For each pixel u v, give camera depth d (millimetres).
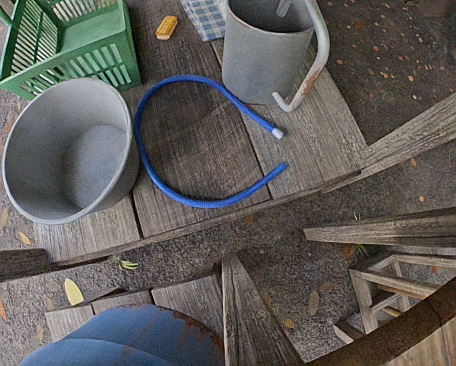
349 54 824
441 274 611
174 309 370
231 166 433
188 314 368
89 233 400
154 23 527
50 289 600
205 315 368
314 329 584
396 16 913
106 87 329
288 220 665
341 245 645
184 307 371
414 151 303
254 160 436
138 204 415
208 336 334
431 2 842
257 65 349
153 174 415
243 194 407
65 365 158
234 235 654
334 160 437
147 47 505
